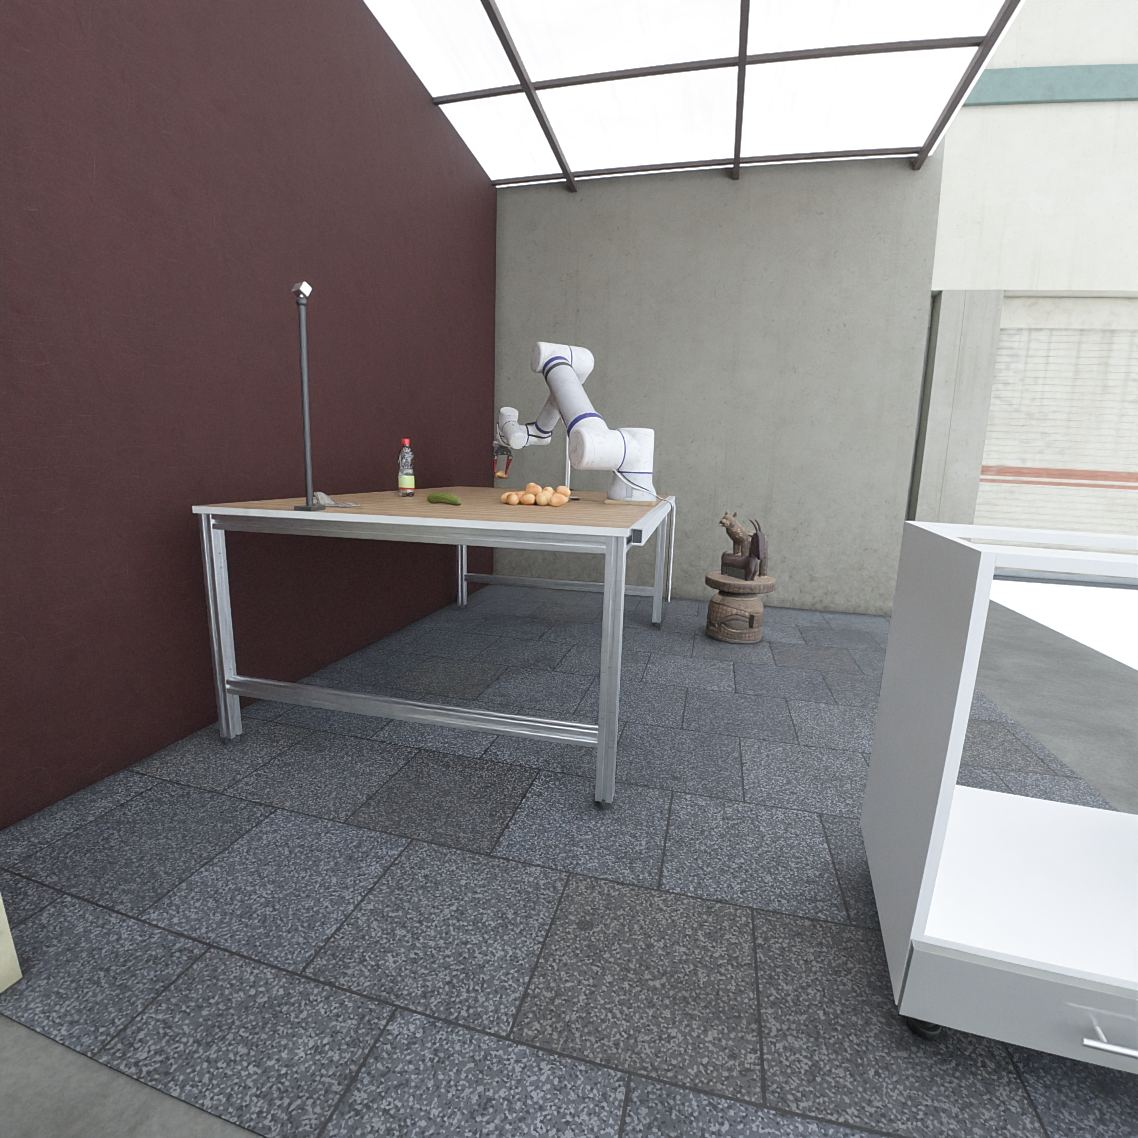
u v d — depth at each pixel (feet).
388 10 7.631
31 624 4.305
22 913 3.381
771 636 10.186
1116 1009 2.287
